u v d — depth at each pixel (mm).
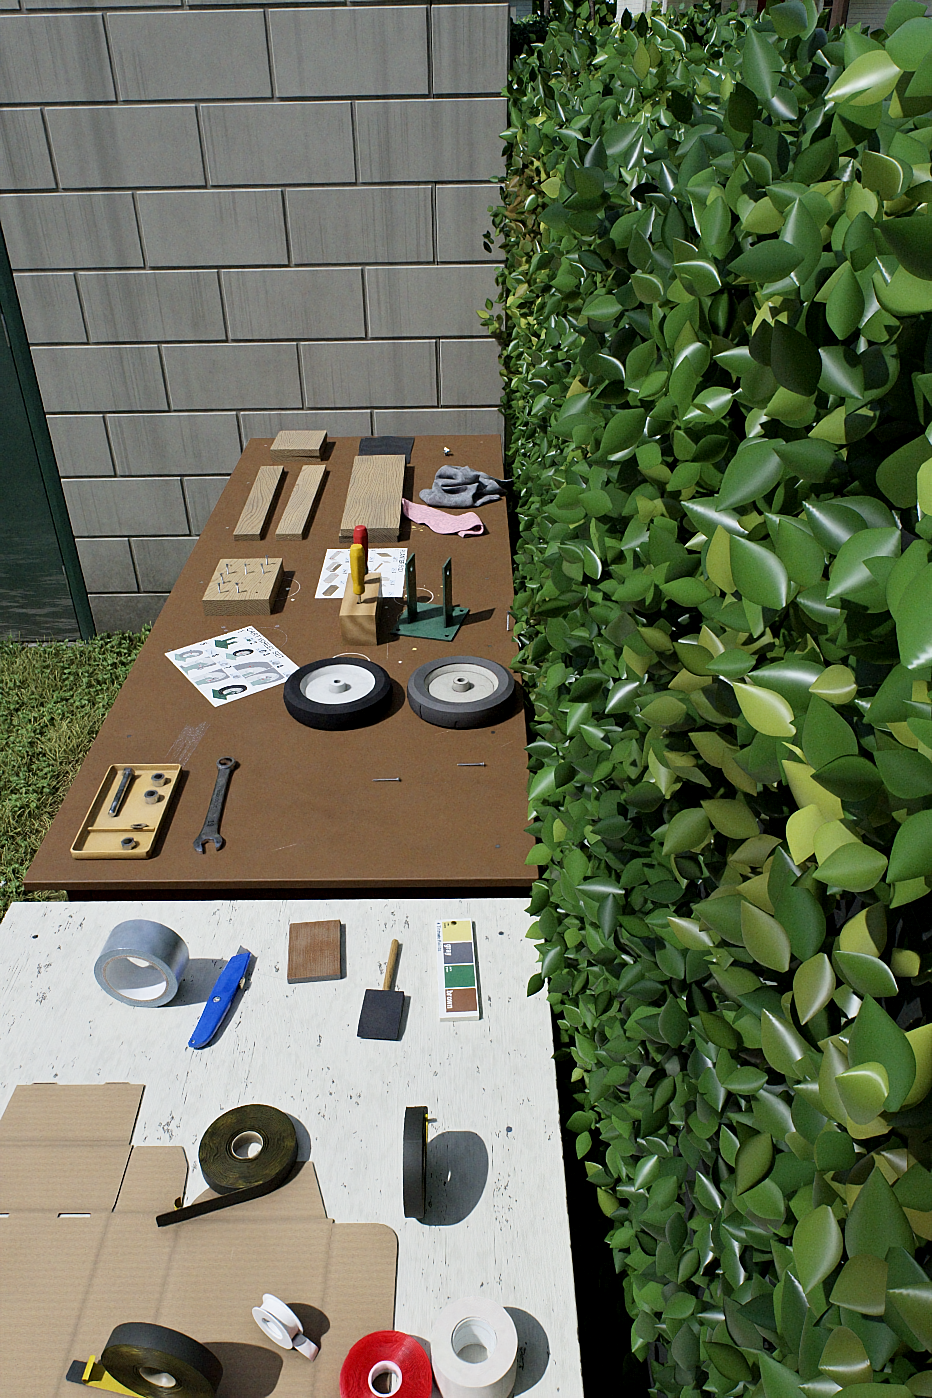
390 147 2764
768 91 510
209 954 1405
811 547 426
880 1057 313
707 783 554
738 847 605
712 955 581
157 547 3400
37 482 3297
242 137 2754
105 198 2836
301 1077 1238
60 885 1535
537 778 982
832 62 687
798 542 429
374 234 2881
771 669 417
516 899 1483
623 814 771
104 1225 1086
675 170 792
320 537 2541
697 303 594
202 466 3248
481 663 1948
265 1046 1277
